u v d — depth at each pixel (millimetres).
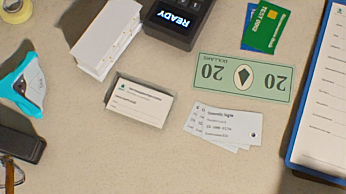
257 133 707
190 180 691
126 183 691
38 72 717
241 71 739
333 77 721
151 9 723
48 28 768
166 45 755
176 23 712
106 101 729
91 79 740
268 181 688
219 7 774
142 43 757
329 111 703
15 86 711
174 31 707
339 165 676
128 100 712
